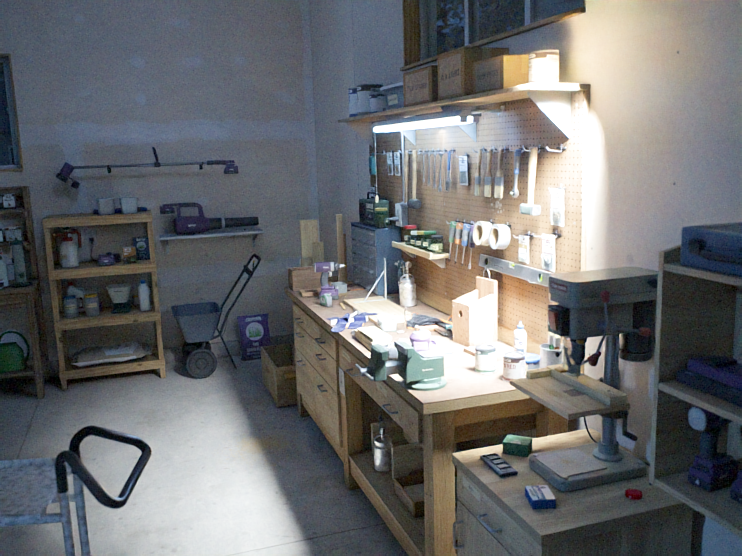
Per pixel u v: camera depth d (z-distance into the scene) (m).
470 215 3.442
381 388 3.018
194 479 3.951
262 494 3.753
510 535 2.151
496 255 3.226
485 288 3.235
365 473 3.506
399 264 4.089
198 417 4.889
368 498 3.467
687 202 2.122
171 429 4.688
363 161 5.057
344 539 3.292
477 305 3.148
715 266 1.710
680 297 1.897
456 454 2.489
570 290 2.134
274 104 6.145
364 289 4.584
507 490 2.216
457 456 2.473
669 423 1.954
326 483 3.855
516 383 2.378
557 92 2.563
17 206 5.571
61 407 5.170
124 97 5.747
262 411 4.966
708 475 1.876
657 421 1.939
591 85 2.511
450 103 3.072
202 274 6.174
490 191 3.162
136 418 4.906
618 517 2.034
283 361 5.593
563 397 2.232
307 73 6.195
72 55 5.575
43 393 5.379
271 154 6.205
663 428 1.950
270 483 3.875
